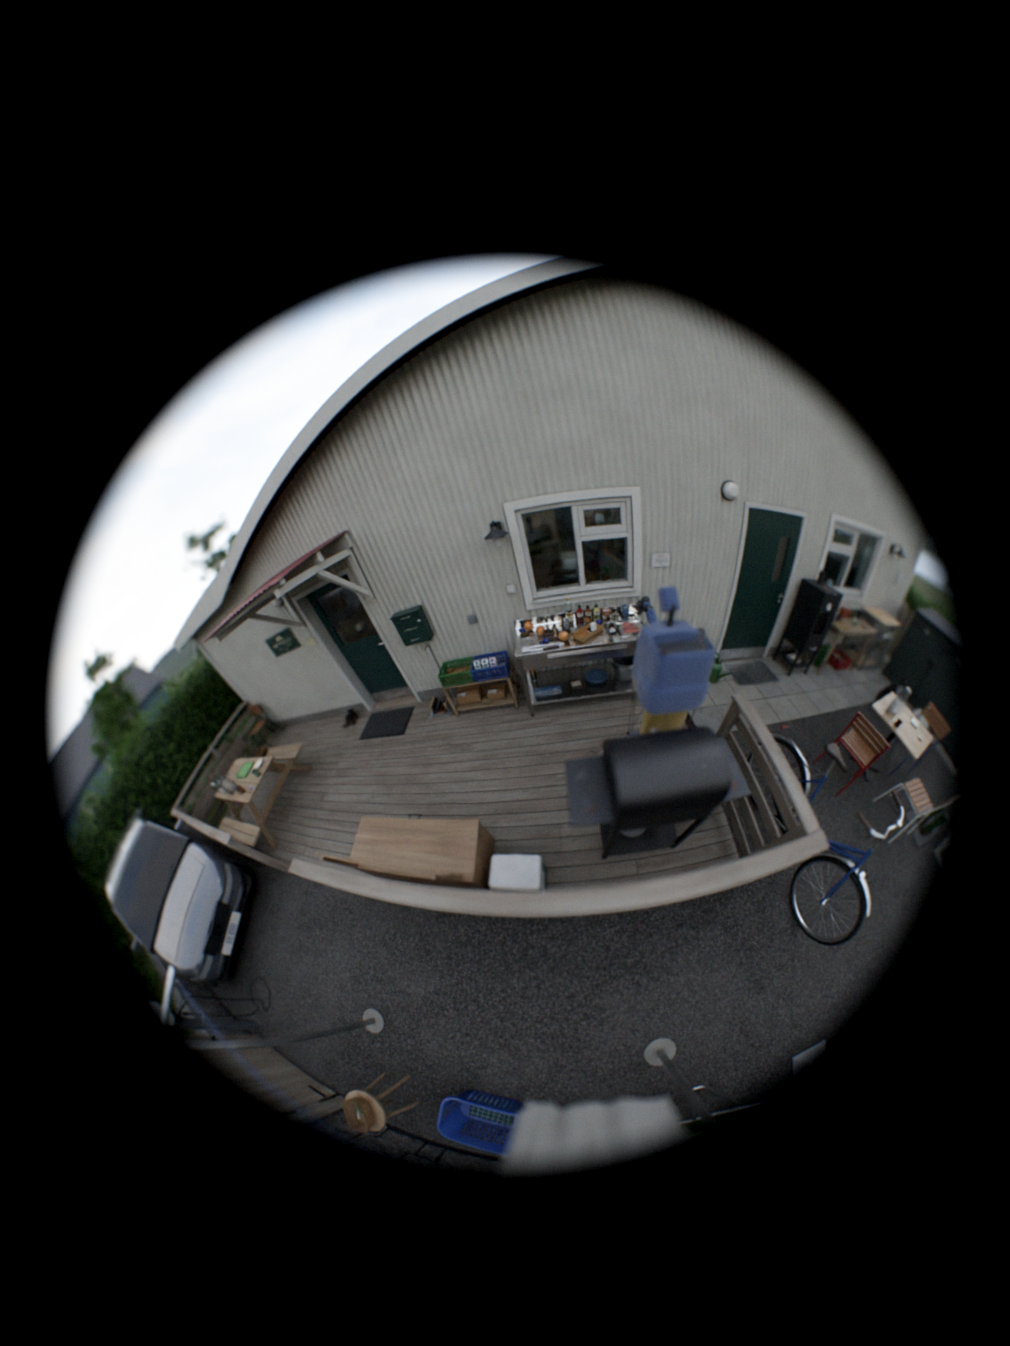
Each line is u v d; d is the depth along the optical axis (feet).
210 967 3.140
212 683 12.439
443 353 2.951
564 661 8.220
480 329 2.424
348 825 8.435
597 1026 3.283
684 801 3.599
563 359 3.077
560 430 4.678
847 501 3.219
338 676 11.506
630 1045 2.754
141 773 6.634
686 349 2.055
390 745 10.885
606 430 4.496
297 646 10.046
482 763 9.164
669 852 5.678
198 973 2.674
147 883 3.304
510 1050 3.181
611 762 4.147
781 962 2.702
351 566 7.665
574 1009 3.694
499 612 9.126
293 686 12.051
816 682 7.397
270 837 8.079
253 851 5.906
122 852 3.176
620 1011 3.410
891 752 3.998
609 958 4.364
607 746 4.395
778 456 3.459
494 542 6.708
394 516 6.545
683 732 4.122
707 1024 2.509
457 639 10.008
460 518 6.688
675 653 3.971
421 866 5.572
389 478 5.608
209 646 9.659
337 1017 3.745
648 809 3.733
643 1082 1.981
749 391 2.318
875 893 2.168
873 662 6.393
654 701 4.687
